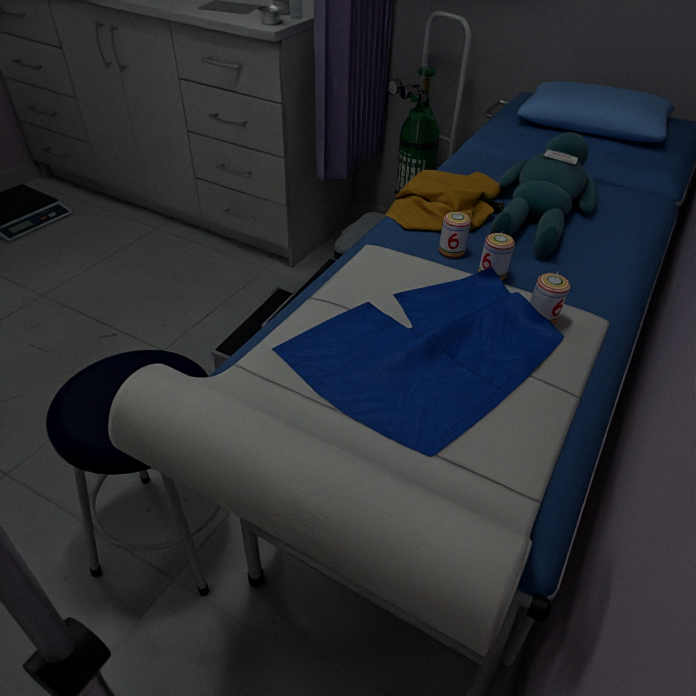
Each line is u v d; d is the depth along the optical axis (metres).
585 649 0.588
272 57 1.889
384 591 0.592
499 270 1.092
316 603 1.371
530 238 1.242
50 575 1.410
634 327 1.073
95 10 2.151
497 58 2.050
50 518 1.523
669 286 1.260
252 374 0.910
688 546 0.381
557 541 0.735
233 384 0.875
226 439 0.658
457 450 0.807
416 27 2.128
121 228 2.619
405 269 1.138
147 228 2.626
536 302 0.997
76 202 2.784
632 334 1.059
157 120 2.306
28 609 0.263
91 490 1.588
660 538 0.461
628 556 0.554
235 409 0.689
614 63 1.888
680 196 1.474
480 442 0.819
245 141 2.141
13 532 1.493
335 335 0.980
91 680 0.325
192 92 2.137
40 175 2.959
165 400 0.696
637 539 0.544
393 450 0.798
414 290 1.081
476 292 1.081
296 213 2.298
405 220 1.288
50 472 1.630
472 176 1.439
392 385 0.895
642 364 1.147
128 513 1.538
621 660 0.437
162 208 2.698
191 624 1.330
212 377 0.879
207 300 2.238
